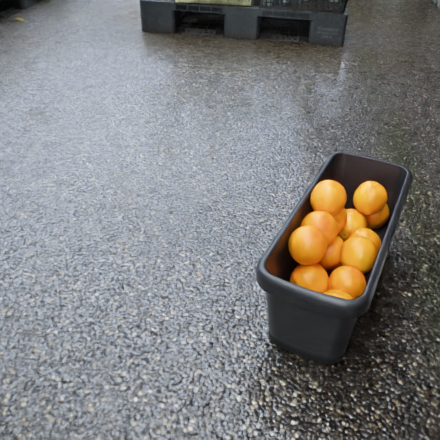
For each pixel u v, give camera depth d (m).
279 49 2.609
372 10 3.429
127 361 0.954
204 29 2.779
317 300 0.838
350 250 1.034
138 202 1.395
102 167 1.543
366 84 2.244
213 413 0.873
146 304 1.078
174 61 2.382
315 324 0.900
